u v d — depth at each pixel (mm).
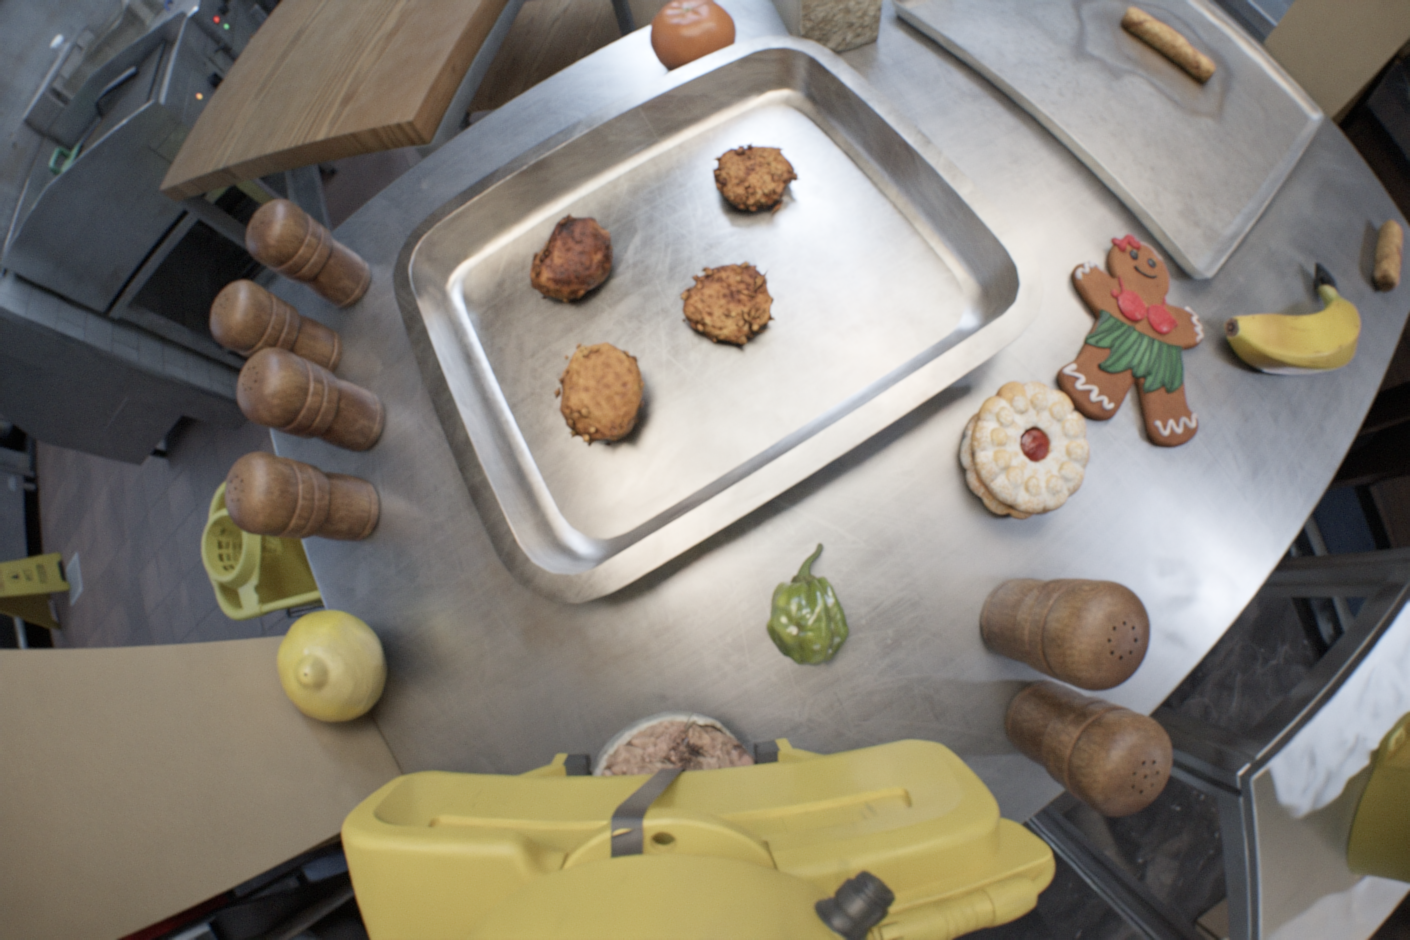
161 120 716
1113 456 260
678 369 301
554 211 336
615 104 305
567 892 68
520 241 335
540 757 266
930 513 269
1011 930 916
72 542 1622
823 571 270
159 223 901
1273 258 265
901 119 278
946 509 268
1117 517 252
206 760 161
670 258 317
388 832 103
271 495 221
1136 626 154
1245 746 255
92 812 93
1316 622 930
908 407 242
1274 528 231
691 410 295
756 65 314
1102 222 289
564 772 195
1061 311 281
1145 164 290
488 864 99
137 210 826
